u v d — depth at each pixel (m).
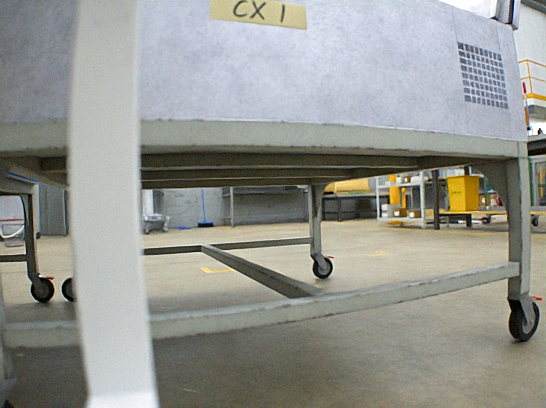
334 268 2.068
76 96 0.234
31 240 1.377
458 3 1.068
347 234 4.229
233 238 4.350
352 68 0.628
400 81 0.663
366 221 6.794
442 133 0.683
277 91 0.582
